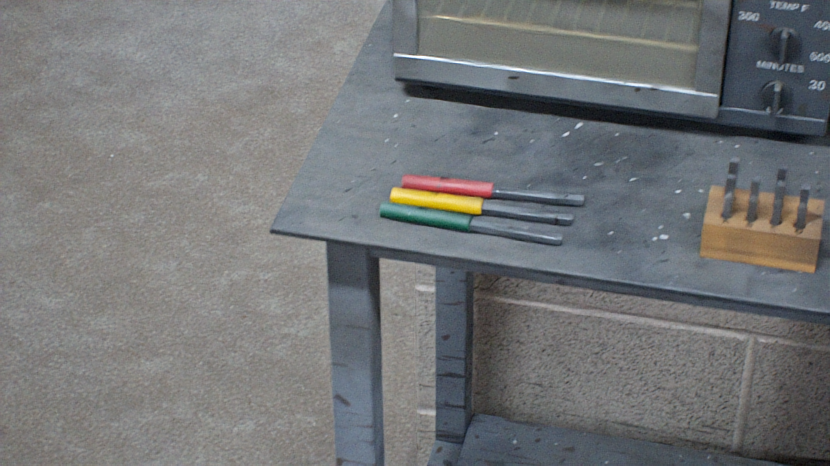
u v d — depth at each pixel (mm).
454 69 1574
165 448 2463
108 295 2720
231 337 2643
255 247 2809
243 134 3051
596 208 1492
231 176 2957
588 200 1501
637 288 1419
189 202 2902
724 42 1492
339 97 1625
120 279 2750
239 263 2778
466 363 2102
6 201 2908
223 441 2473
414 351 2615
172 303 2704
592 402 2208
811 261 1416
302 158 2995
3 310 2695
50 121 3086
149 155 3005
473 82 1577
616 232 1467
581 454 2139
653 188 1513
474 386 2241
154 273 2761
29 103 3130
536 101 1617
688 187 1514
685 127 1583
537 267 1432
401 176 1529
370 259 1524
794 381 2110
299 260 2783
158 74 3199
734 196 1447
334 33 3302
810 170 1531
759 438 2177
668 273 1425
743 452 2198
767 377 2117
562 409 2228
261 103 3124
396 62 1584
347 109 1610
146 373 2583
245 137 3044
